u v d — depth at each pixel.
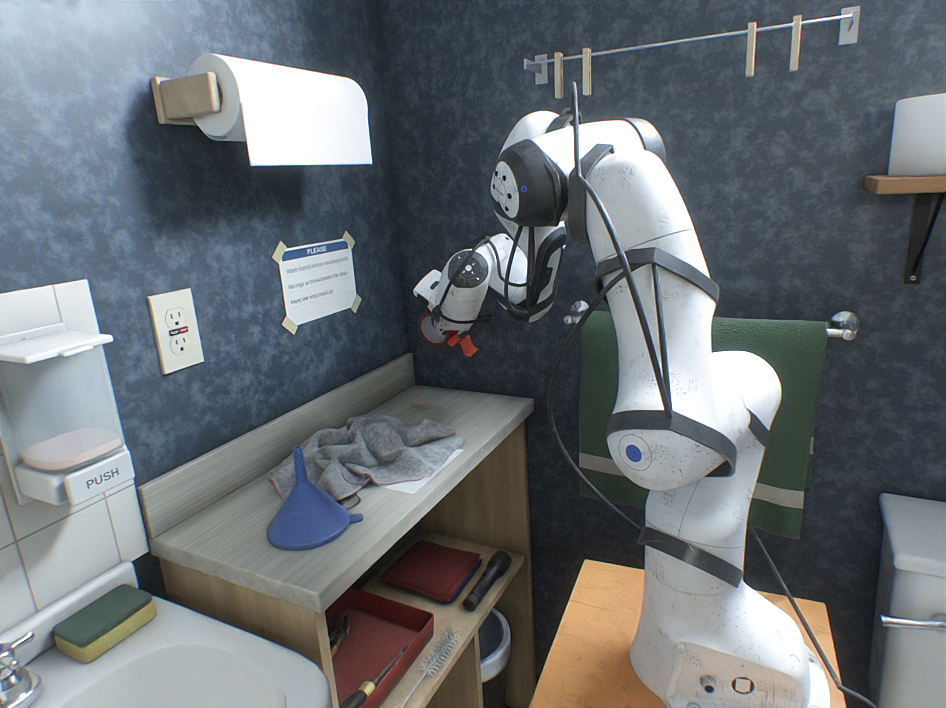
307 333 1.140
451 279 1.024
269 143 0.852
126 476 0.731
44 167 0.722
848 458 1.072
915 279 0.955
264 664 0.707
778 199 1.016
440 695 1.302
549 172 0.678
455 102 1.229
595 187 0.648
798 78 0.959
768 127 0.995
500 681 1.400
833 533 1.117
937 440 1.003
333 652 1.142
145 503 0.852
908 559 0.878
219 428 0.975
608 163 0.642
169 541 0.859
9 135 0.688
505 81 1.172
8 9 0.678
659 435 0.571
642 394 0.599
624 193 0.628
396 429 1.131
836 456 1.080
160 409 0.880
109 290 0.801
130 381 0.836
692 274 0.620
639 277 0.627
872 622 1.128
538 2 1.106
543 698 0.718
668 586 0.687
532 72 1.144
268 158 0.853
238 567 0.791
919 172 0.791
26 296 0.709
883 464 1.049
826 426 1.075
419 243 1.356
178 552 0.845
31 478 0.688
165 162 0.860
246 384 1.018
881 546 1.086
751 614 0.687
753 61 0.920
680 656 0.678
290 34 1.051
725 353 0.697
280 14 1.028
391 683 1.057
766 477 1.056
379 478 0.997
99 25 0.767
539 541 1.422
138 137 0.822
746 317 1.087
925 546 0.898
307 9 1.082
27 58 0.698
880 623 1.014
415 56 1.242
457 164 1.263
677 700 0.693
